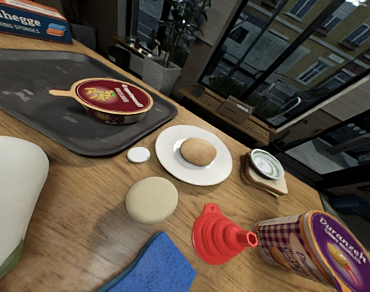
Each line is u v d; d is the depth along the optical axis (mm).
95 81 260
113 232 158
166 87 1802
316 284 208
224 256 162
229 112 1544
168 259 142
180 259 146
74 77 317
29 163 127
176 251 149
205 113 2118
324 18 1119
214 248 163
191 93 1682
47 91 258
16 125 197
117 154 228
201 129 351
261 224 222
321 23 1142
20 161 122
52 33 378
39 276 119
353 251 156
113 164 214
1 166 111
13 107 208
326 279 134
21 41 338
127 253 150
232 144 391
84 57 375
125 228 165
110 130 253
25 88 243
